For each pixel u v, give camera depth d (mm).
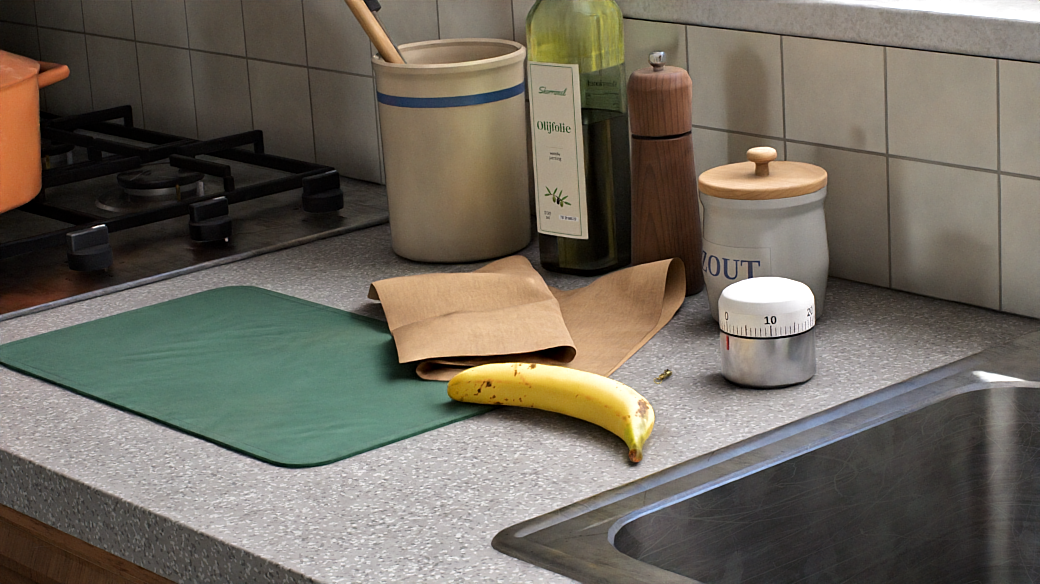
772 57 1790
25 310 1834
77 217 2050
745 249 1650
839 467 1446
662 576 1245
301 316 1774
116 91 2517
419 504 1379
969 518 1530
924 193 1706
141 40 2457
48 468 1483
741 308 1535
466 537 1323
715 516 1379
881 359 1591
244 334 1737
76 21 2548
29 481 1505
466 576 1268
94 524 1452
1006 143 1641
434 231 1896
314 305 1802
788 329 1534
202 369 1658
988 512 1534
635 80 1738
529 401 1516
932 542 1510
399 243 1924
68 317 1822
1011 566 1541
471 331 1630
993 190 1658
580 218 1825
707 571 1379
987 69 1639
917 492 1496
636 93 1737
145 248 1995
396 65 1870
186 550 1374
